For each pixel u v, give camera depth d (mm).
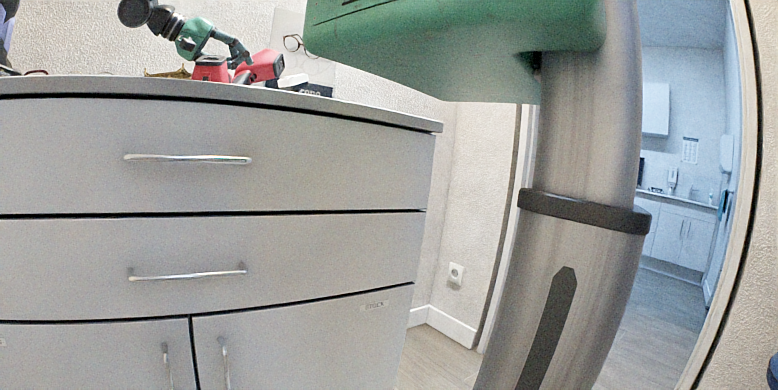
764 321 319
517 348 231
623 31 162
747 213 406
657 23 1995
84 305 392
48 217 351
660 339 1178
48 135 328
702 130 2083
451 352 1261
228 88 445
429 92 432
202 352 509
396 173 647
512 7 155
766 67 289
